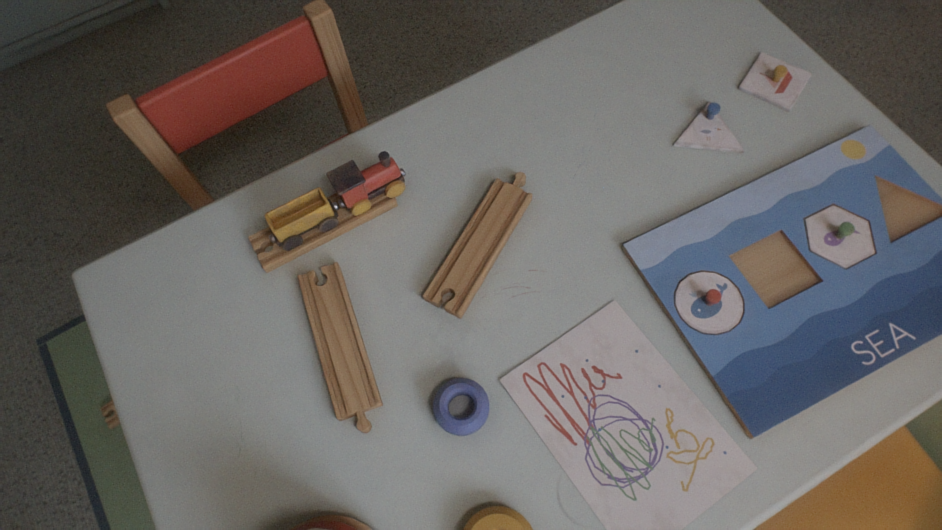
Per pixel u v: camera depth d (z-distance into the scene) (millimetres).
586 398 554
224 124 789
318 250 630
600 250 614
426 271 615
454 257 608
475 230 616
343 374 563
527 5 1432
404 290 607
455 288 591
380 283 612
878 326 559
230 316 606
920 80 1288
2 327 1169
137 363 591
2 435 1084
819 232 599
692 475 523
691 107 678
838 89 678
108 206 1267
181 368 587
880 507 706
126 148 1325
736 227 606
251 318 604
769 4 1395
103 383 1108
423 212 642
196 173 1289
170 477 546
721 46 711
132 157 1314
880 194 618
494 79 709
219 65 721
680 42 716
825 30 1356
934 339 560
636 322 582
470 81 709
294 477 541
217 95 749
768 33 715
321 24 747
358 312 600
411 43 1403
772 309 570
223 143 1317
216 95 748
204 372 584
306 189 661
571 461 533
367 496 531
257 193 662
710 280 585
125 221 1250
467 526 502
